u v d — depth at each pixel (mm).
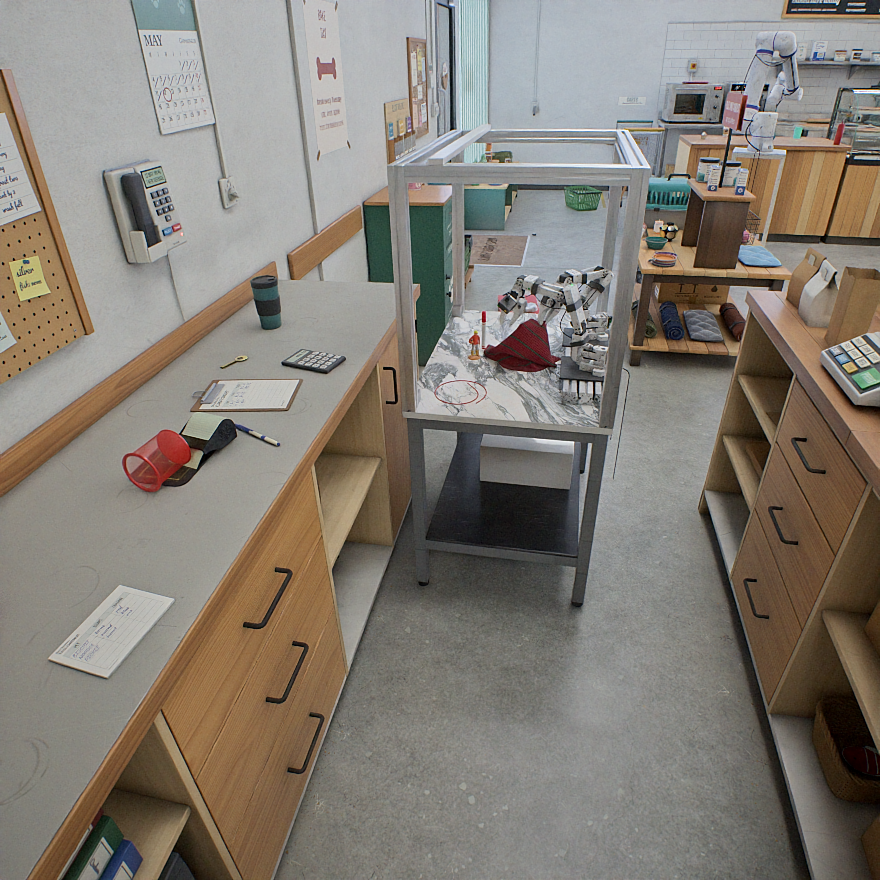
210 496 1151
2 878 599
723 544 2125
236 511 1110
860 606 1332
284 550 1227
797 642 1450
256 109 2046
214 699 987
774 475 1685
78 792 676
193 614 903
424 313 3506
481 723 1703
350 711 1746
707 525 2390
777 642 1564
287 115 2280
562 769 1583
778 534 1526
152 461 1212
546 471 2212
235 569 996
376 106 3338
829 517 1340
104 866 815
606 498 2555
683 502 2517
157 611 903
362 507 2095
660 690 1773
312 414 1408
